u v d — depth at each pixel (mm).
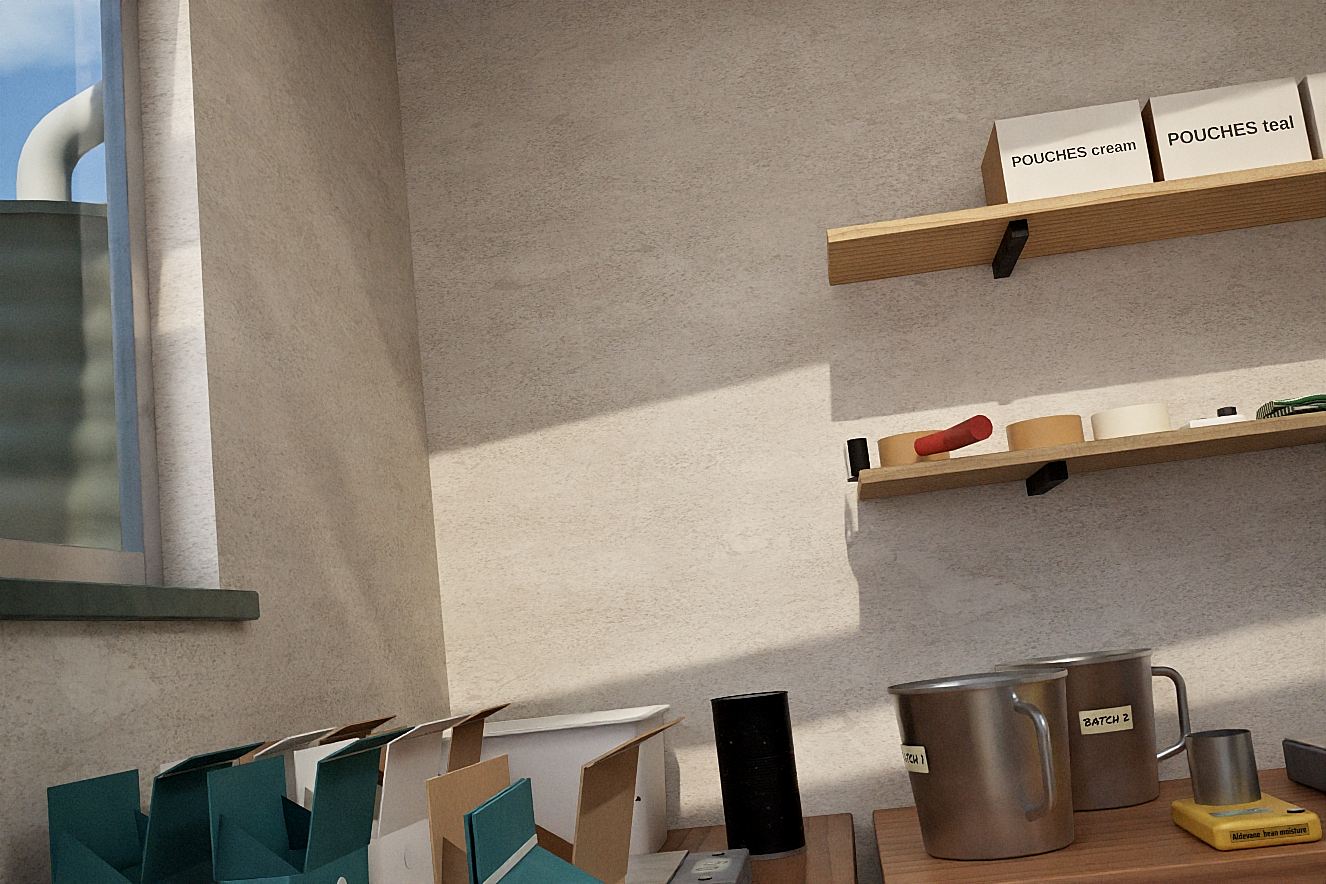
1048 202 1772
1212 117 1782
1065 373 1973
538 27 2171
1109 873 1308
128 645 1136
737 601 1993
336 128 1854
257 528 1429
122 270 1342
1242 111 1778
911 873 1418
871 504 1986
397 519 1901
